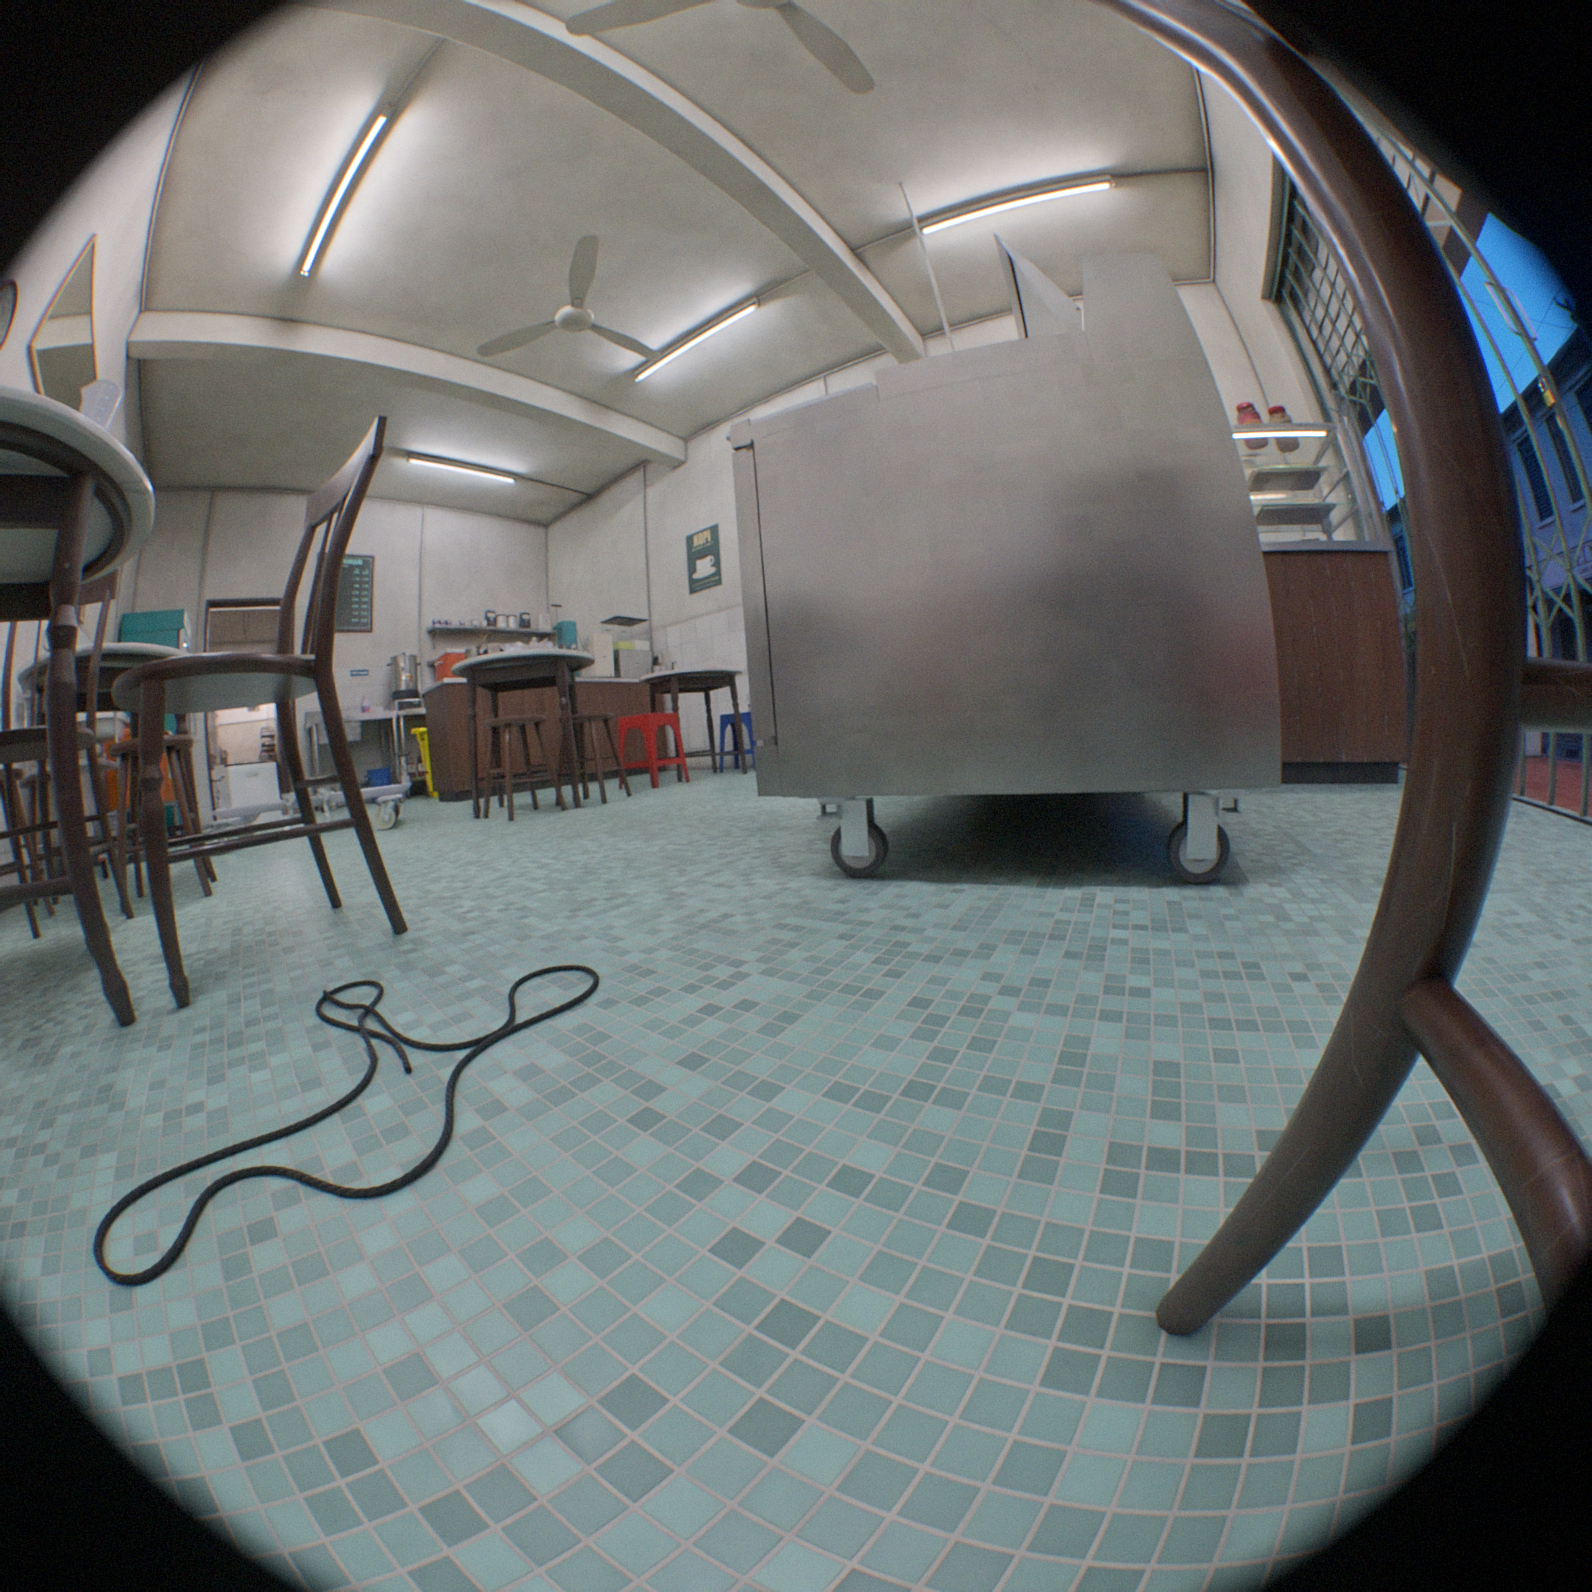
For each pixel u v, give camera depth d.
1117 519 0.606
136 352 0.860
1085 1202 0.212
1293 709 1.318
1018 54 0.653
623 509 5.250
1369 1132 0.069
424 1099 0.332
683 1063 0.405
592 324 2.414
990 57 0.715
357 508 0.635
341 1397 0.080
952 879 0.863
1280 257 0.980
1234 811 0.595
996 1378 0.124
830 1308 0.177
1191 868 0.666
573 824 1.895
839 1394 0.130
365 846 0.689
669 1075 0.388
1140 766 0.643
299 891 1.001
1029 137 1.179
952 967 0.541
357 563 4.258
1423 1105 0.146
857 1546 0.056
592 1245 0.216
